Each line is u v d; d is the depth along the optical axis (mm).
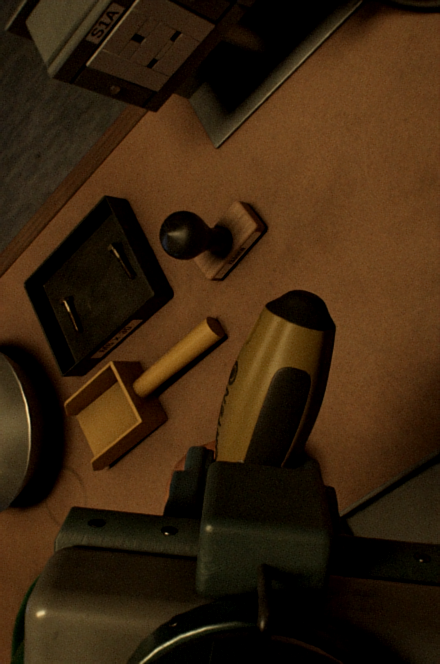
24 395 617
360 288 474
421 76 447
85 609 169
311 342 255
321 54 489
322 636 157
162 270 581
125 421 601
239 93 528
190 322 564
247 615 157
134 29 404
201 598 174
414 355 453
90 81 426
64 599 170
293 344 254
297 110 501
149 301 561
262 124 519
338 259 484
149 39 416
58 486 664
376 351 468
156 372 555
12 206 2231
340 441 485
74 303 641
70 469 654
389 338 463
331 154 486
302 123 499
